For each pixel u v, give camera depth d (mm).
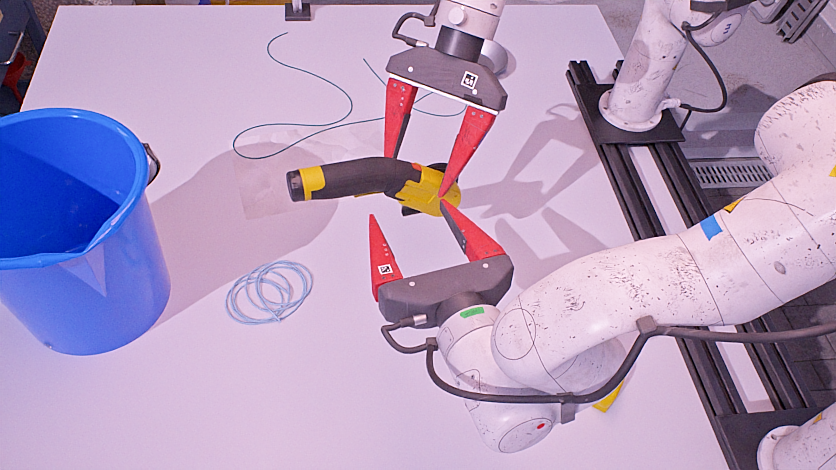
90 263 768
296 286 1044
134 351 954
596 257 505
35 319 851
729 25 1020
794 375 961
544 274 1094
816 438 776
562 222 1168
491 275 694
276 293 1033
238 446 878
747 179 2485
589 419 938
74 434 873
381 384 949
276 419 905
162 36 1420
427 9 1557
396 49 1451
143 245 869
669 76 1186
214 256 1069
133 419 891
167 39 1415
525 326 515
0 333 956
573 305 491
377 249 736
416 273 1076
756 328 1008
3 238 927
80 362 937
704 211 1161
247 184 1171
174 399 913
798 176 451
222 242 1087
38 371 924
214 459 866
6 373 919
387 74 1394
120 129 860
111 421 887
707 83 2841
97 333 901
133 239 837
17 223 945
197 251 1072
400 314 685
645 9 1120
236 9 1502
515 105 1360
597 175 1249
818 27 3017
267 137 1249
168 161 1192
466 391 557
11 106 1788
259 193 1160
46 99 1271
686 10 1035
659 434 932
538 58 1467
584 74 1387
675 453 916
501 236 1138
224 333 982
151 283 927
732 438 886
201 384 929
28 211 952
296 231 1113
